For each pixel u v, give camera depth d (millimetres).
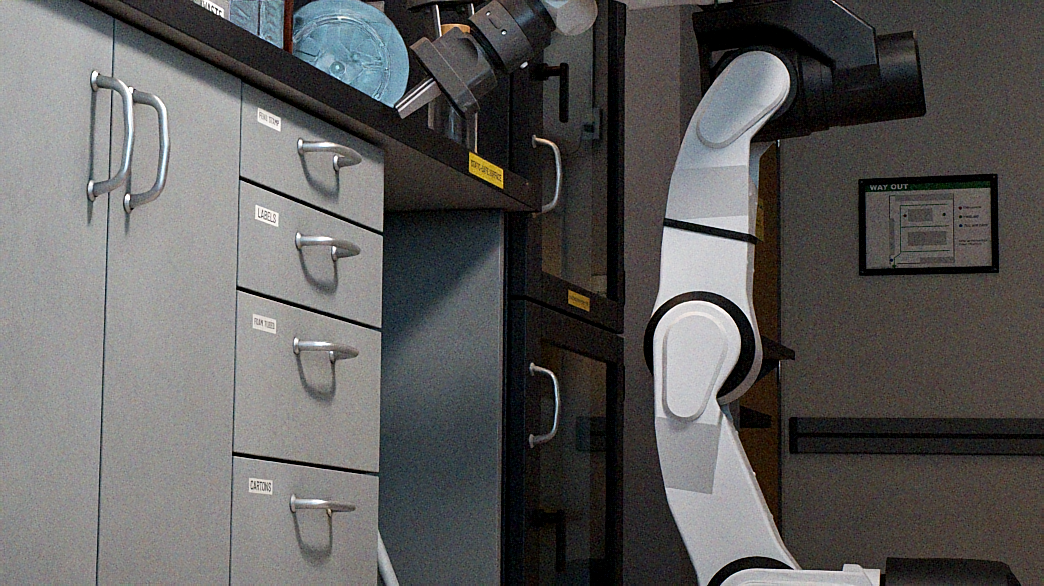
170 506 2605
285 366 2904
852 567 3195
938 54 8501
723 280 3274
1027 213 8301
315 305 2996
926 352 8391
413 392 3782
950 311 8373
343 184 3094
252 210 2828
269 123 2881
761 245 8247
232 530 2751
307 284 2974
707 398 3216
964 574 3122
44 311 2362
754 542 3215
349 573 3073
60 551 2377
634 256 5277
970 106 8430
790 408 8572
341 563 3049
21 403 2315
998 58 8409
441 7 3712
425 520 3747
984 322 8318
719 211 3284
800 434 8523
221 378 2735
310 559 2957
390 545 3767
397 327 3808
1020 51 8379
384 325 3818
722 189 3275
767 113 3254
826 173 8621
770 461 8274
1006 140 8362
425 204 3747
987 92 8411
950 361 8351
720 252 3280
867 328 8489
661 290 3301
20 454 2310
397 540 3763
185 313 2654
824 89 3259
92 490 2442
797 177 8665
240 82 2808
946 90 8473
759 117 3252
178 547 2620
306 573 2944
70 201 2418
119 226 2514
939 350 8372
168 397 2608
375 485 3165
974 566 3133
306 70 2910
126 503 2510
